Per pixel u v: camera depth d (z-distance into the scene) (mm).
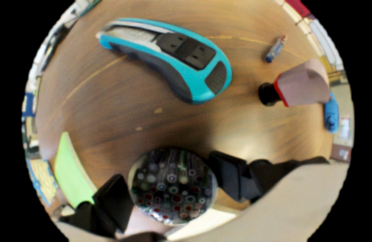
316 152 102
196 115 89
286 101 58
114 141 87
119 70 84
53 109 77
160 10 81
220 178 68
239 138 91
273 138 92
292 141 94
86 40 76
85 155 86
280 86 55
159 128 88
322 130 102
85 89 82
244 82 89
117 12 76
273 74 90
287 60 90
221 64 65
